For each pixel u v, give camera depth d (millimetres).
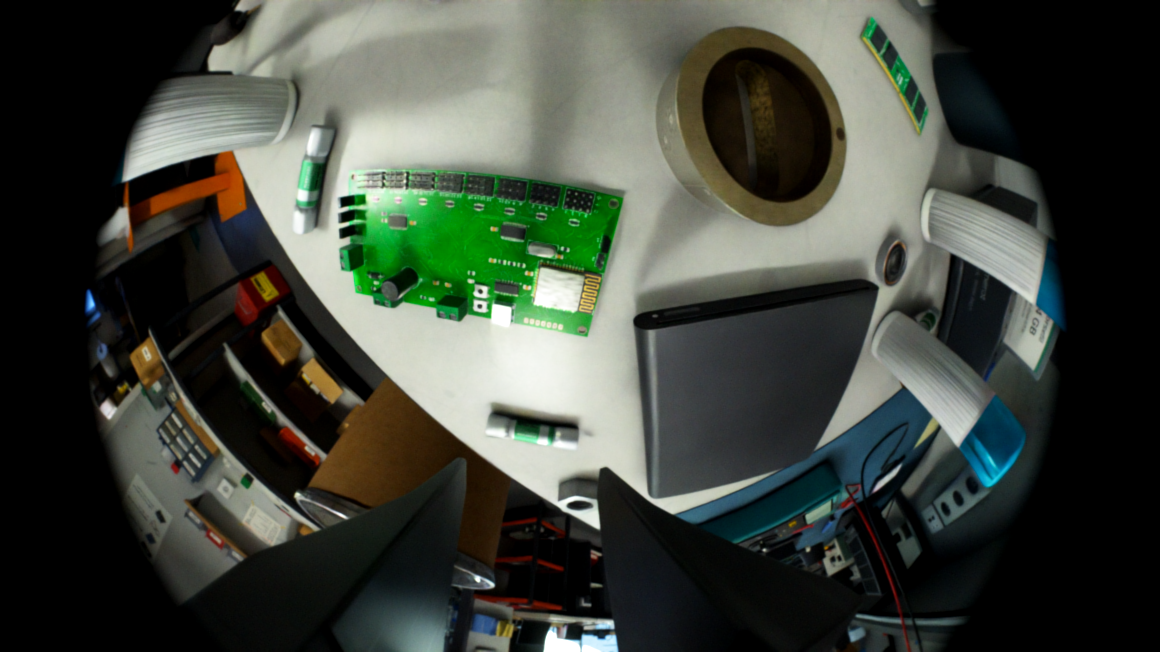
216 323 759
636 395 145
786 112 61
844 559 383
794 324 102
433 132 82
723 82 60
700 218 99
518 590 1742
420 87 72
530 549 2073
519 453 176
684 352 110
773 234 99
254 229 864
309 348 1088
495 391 147
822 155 62
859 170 76
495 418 148
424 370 141
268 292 915
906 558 264
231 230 835
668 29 60
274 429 860
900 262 90
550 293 110
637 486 196
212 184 531
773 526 189
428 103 76
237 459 502
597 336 127
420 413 626
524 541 2098
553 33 63
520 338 129
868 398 152
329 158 82
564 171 92
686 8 53
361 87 67
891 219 84
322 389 1088
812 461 190
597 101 78
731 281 111
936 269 90
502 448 174
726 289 113
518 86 75
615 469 183
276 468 863
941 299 101
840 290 99
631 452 172
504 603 1420
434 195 93
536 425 151
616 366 136
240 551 367
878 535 127
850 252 98
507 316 115
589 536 2387
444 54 65
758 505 214
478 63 69
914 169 64
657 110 75
